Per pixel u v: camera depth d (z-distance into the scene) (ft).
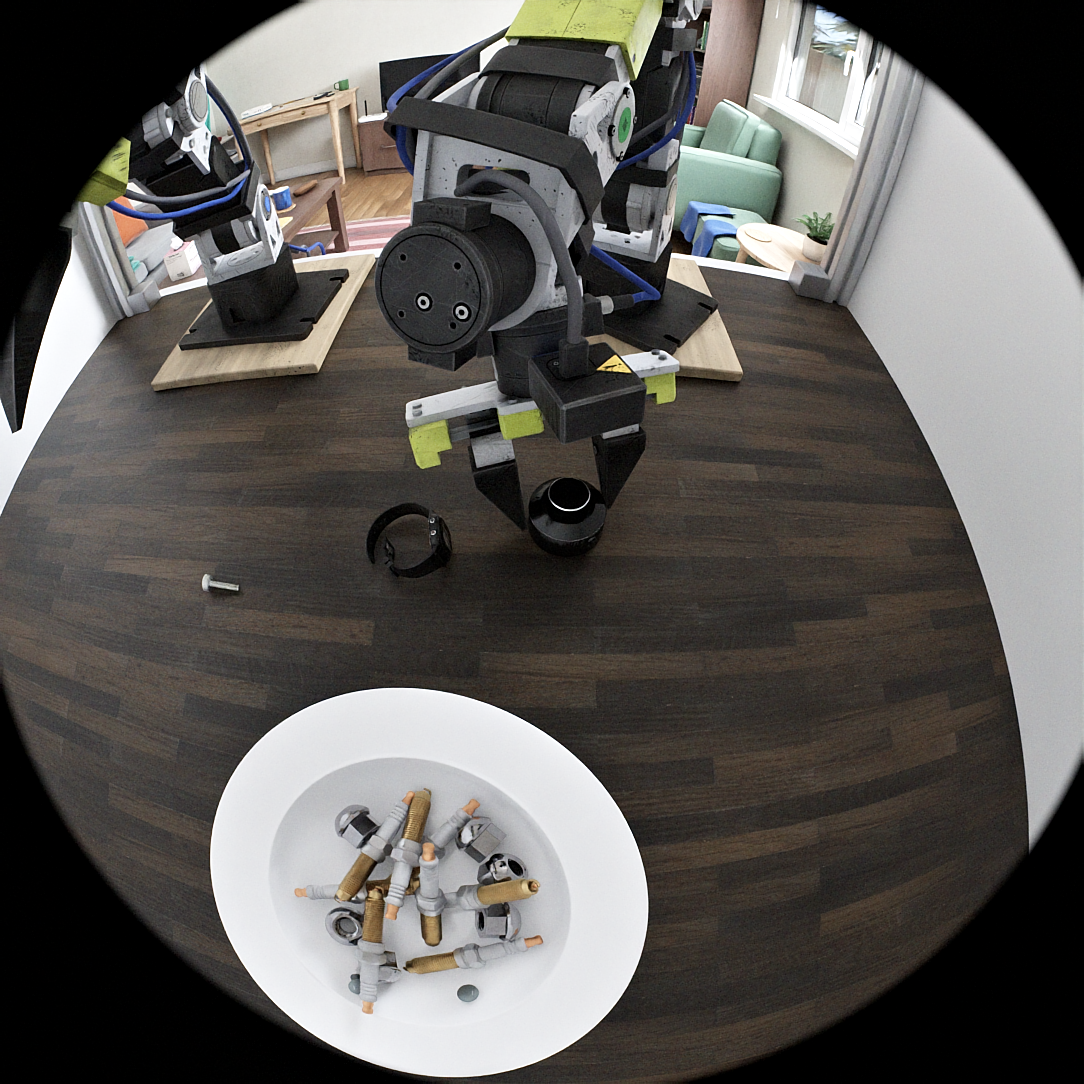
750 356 1.560
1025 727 0.845
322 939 0.607
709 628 1.042
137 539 1.073
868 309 1.692
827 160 5.155
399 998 0.553
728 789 0.854
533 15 0.552
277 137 9.358
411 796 0.781
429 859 0.636
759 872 0.754
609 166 0.669
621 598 1.073
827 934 0.657
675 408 1.393
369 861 0.666
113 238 1.394
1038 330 0.824
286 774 0.725
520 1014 0.522
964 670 0.976
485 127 0.532
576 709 0.940
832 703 0.947
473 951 0.612
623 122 0.619
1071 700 0.693
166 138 0.576
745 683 0.975
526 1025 0.506
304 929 0.602
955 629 1.041
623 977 0.561
